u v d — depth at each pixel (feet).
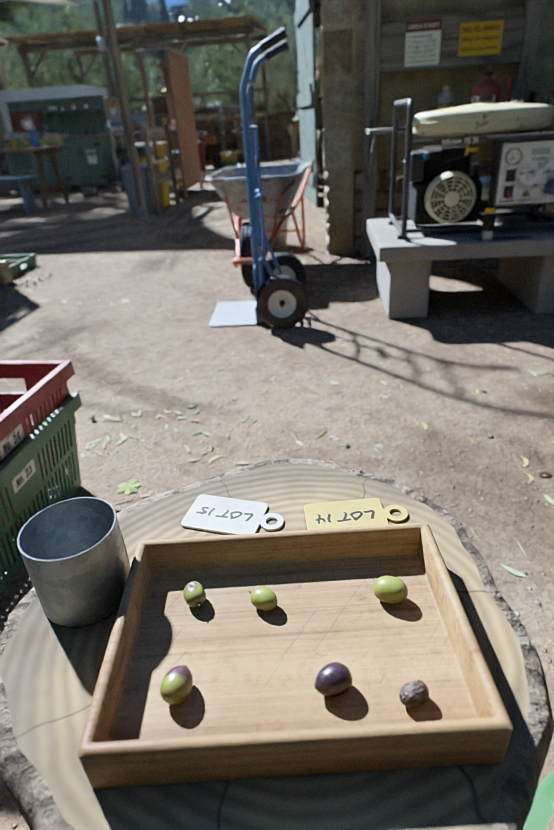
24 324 9.428
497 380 6.397
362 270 11.240
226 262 12.649
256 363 7.284
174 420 6.017
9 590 3.907
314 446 5.359
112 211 21.899
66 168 30.190
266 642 1.230
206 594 1.366
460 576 1.393
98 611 1.317
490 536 4.099
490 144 11.324
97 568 1.269
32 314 9.927
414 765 0.984
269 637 1.241
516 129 7.492
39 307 10.264
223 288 10.694
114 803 0.972
